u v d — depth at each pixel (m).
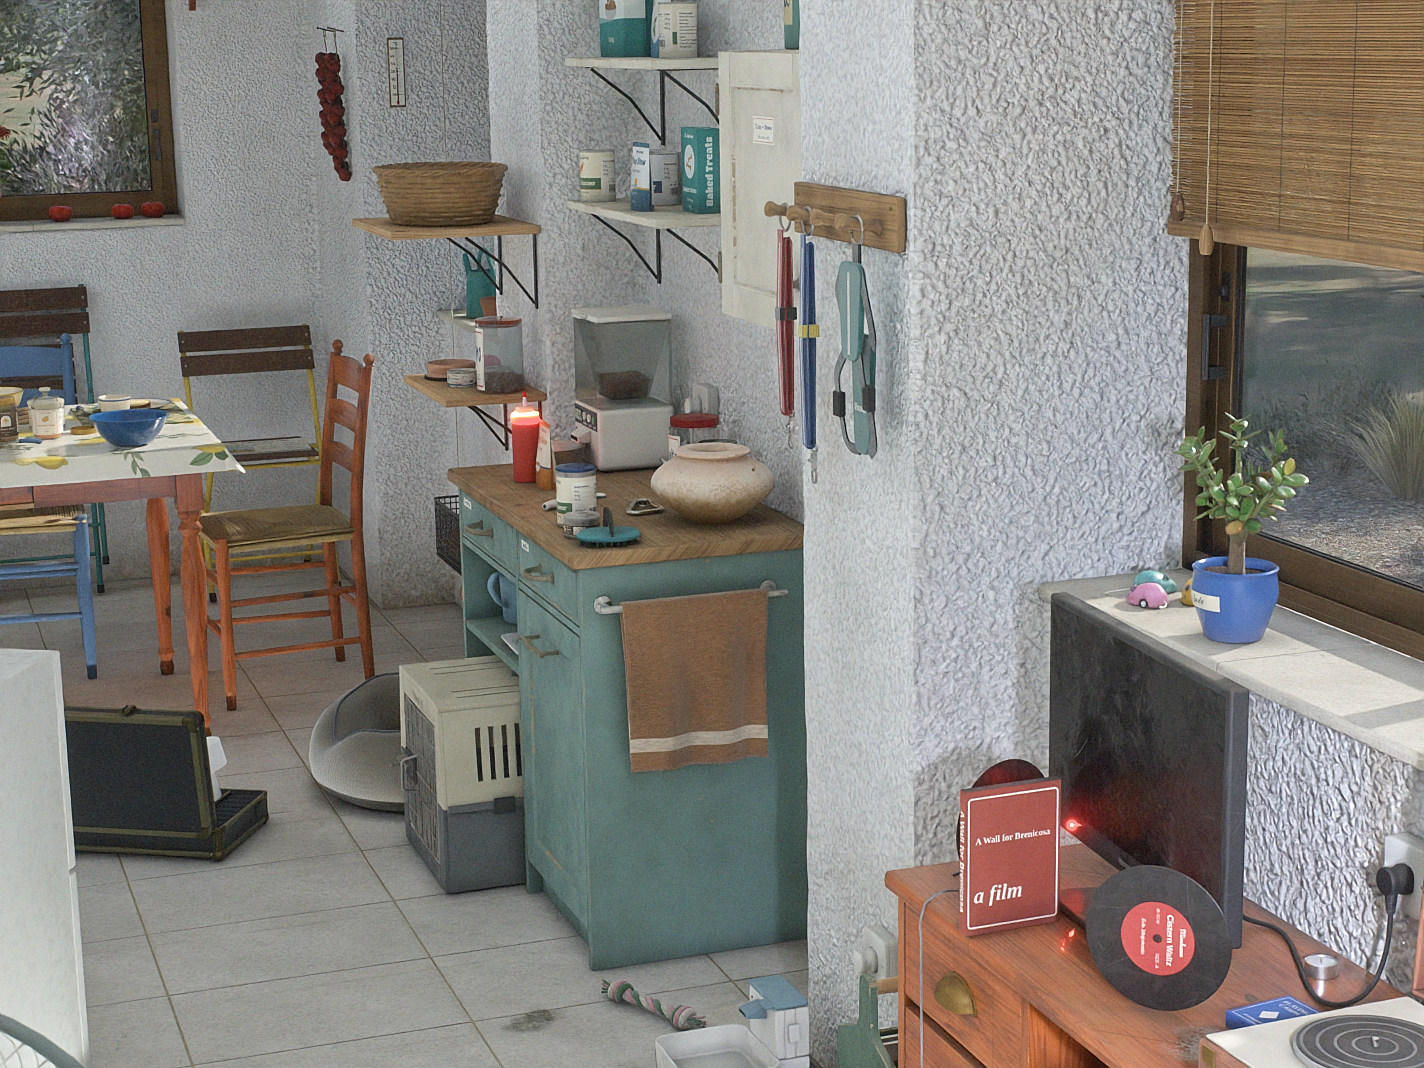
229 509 8.013
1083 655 3.182
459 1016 4.387
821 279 3.854
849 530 3.833
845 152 3.715
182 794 5.123
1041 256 3.580
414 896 4.997
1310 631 3.362
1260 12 3.306
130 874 5.156
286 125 7.837
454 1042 4.275
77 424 6.277
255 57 7.761
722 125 4.277
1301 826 3.098
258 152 7.823
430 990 4.508
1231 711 2.794
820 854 4.078
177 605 7.564
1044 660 3.715
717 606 4.463
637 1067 4.160
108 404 6.228
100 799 5.169
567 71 5.316
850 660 3.876
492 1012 4.402
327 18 7.485
